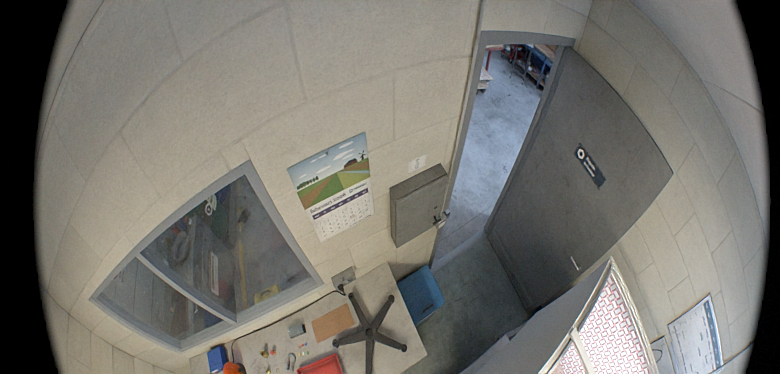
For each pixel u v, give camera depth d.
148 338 0.601
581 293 0.847
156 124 0.295
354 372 1.167
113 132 0.178
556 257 1.646
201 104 0.373
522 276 2.177
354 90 0.628
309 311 1.336
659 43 0.454
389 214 1.173
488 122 3.889
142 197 0.337
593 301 0.690
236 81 0.408
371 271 1.500
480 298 2.333
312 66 0.510
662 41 0.426
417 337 1.289
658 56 0.496
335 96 0.607
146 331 0.587
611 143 0.935
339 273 1.294
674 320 0.561
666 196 0.669
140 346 0.557
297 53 0.467
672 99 0.485
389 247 1.425
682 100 0.406
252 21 0.349
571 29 0.916
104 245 0.227
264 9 0.351
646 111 0.715
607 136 0.953
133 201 0.311
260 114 0.504
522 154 1.821
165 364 0.833
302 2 0.390
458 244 2.668
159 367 0.802
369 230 1.170
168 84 0.277
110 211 0.233
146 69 0.207
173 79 0.282
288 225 0.826
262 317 1.186
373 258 1.408
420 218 1.202
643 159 0.717
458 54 0.725
